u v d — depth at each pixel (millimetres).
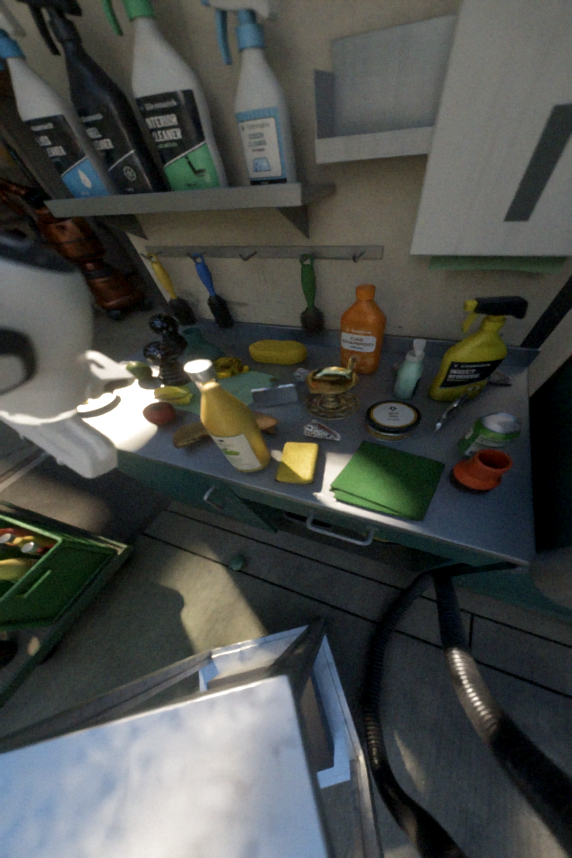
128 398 750
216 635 1033
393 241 566
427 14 344
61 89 522
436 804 737
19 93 473
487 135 339
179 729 296
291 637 899
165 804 262
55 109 479
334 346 844
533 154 340
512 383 652
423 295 640
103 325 3076
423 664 930
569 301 559
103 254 2678
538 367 1012
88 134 495
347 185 512
